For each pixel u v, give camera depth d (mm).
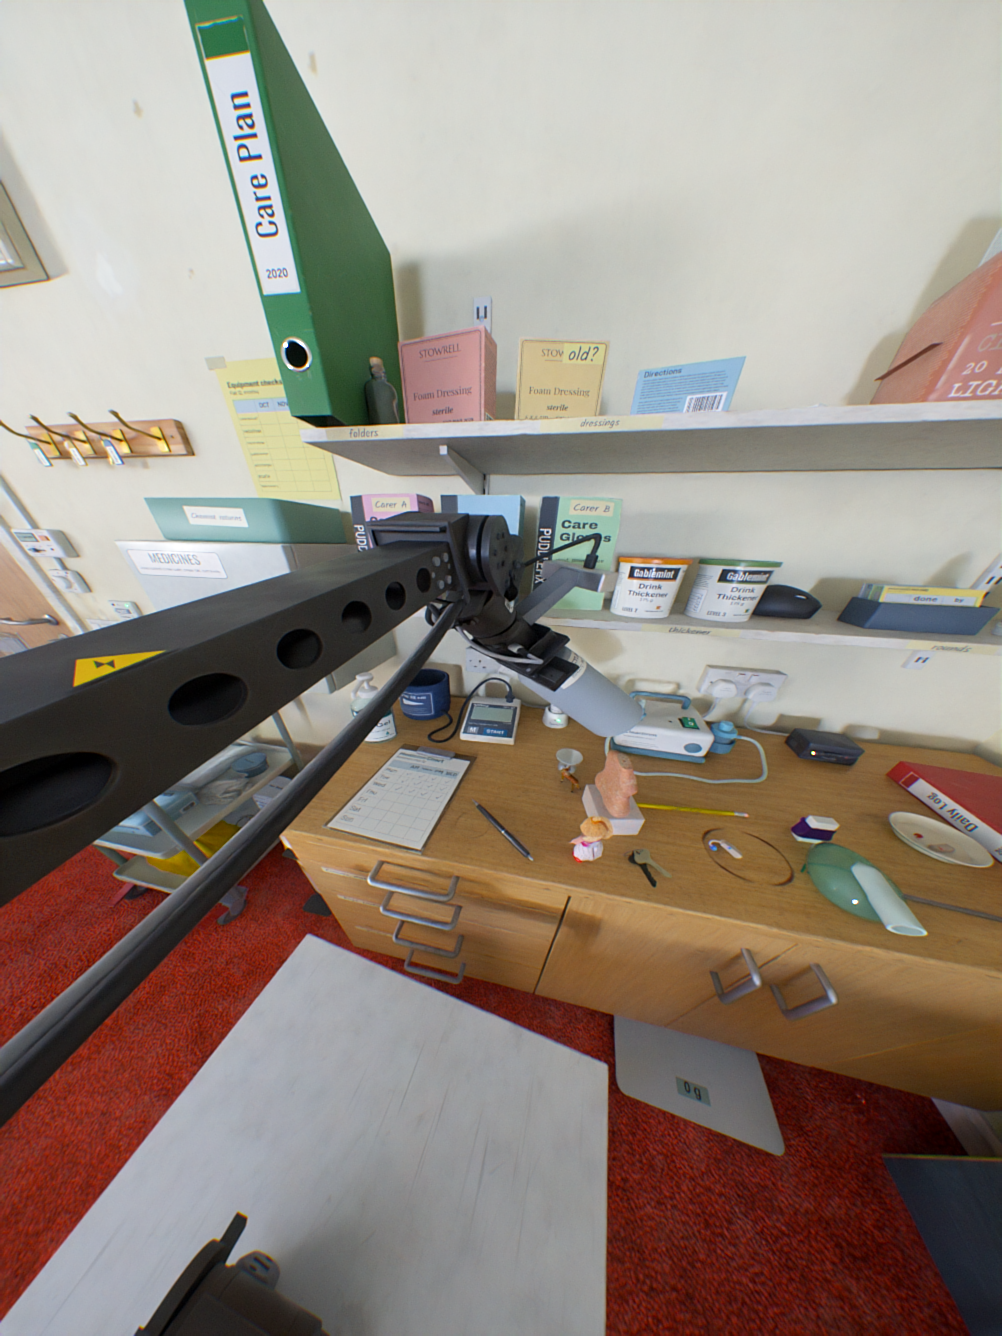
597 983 599
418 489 617
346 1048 320
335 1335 204
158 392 612
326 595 96
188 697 91
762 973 447
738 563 422
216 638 69
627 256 415
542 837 455
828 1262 503
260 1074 303
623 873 407
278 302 308
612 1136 605
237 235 474
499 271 443
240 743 1132
